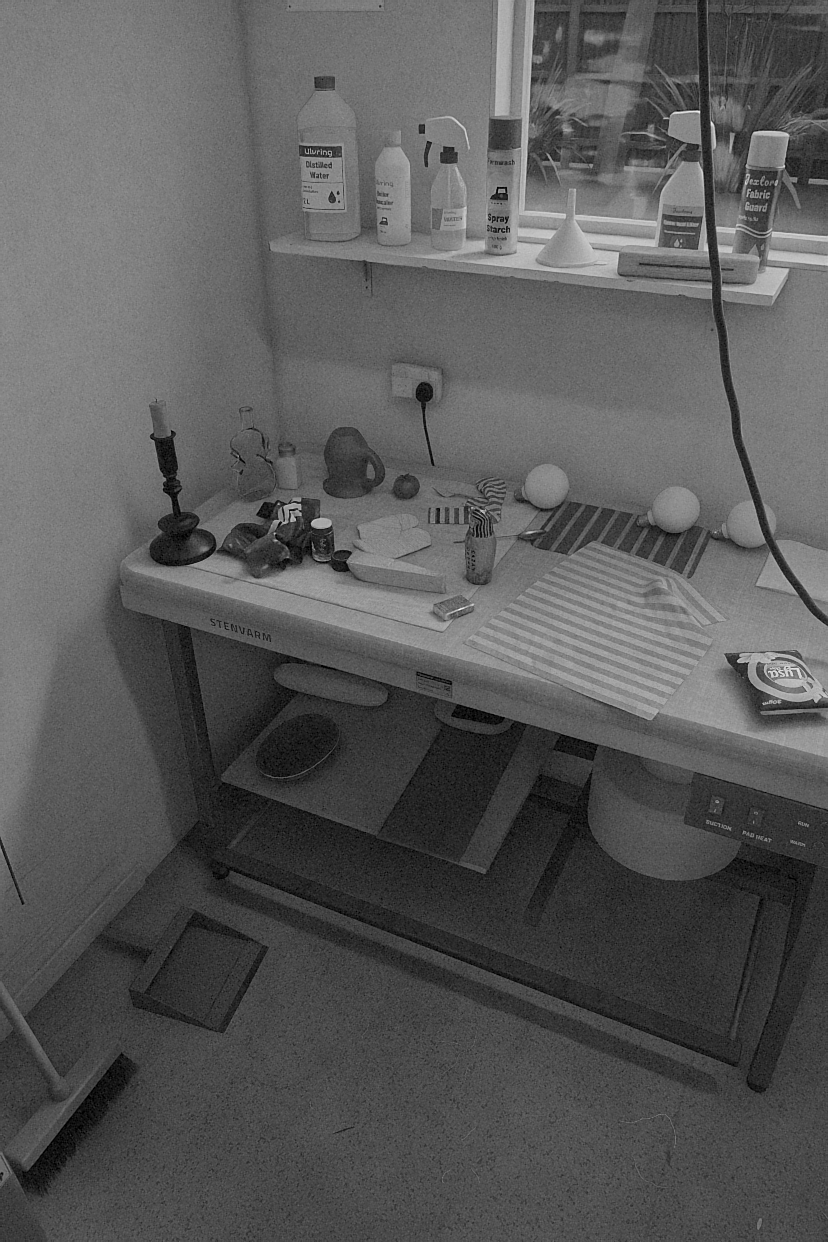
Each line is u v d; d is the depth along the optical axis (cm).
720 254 165.6
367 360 222.6
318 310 221.4
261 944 220.1
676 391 194.8
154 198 183.9
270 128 203.5
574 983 192.5
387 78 187.6
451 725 243.9
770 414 189.0
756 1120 185.0
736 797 149.5
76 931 215.3
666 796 189.7
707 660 158.5
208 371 212.0
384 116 191.7
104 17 162.4
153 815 233.6
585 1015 204.5
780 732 143.3
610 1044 198.8
